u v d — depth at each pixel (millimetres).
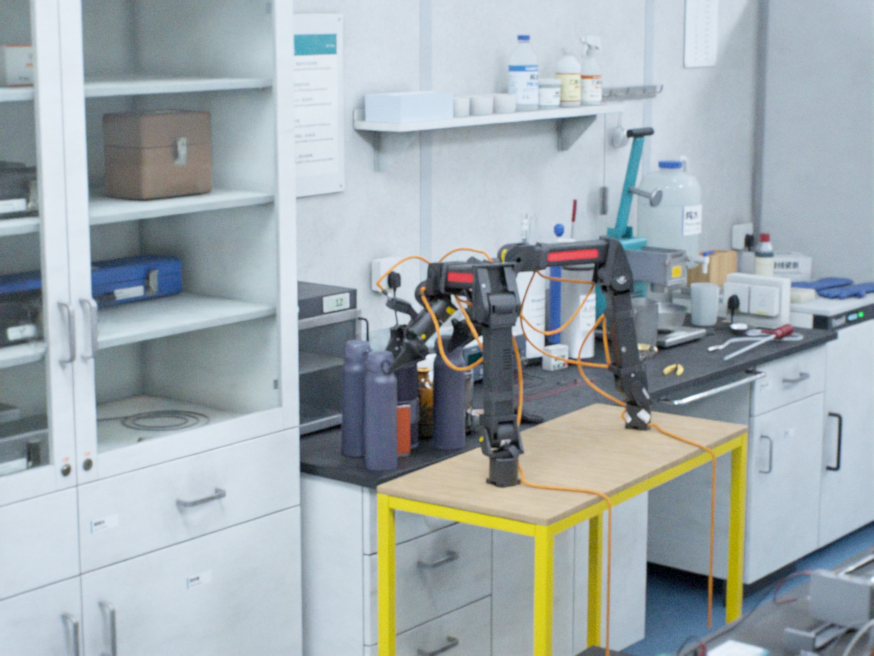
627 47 5624
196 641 3700
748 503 5232
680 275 5268
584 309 4935
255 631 3839
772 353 5141
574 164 5469
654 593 5464
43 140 3233
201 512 3666
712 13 5999
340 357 4297
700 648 2664
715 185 6164
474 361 4696
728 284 5589
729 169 6227
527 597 4356
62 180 3278
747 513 5240
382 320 4833
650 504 5453
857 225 6139
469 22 4977
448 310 3828
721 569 5324
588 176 5538
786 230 6316
